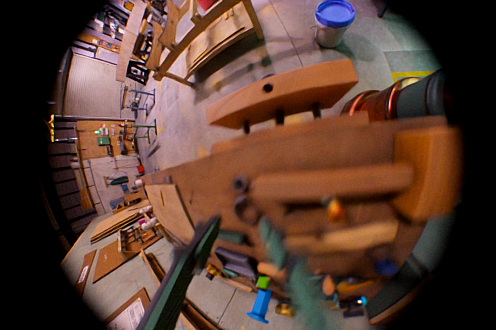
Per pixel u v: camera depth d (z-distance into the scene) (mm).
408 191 55
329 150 126
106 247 480
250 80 870
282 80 129
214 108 190
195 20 366
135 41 856
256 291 323
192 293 336
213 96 1085
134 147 3124
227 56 887
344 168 120
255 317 163
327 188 105
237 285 345
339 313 149
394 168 63
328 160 129
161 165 2140
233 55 858
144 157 2969
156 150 2154
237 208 219
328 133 122
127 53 967
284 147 153
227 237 226
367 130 94
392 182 65
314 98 147
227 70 935
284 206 173
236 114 186
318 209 148
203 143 1295
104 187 2009
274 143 158
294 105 179
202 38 769
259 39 687
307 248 149
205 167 234
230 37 650
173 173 320
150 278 365
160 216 589
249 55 795
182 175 291
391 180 65
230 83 961
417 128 52
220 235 238
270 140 160
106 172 2139
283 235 87
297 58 638
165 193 384
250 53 784
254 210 201
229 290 372
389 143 80
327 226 145
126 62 1131
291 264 50
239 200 196
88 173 1527
